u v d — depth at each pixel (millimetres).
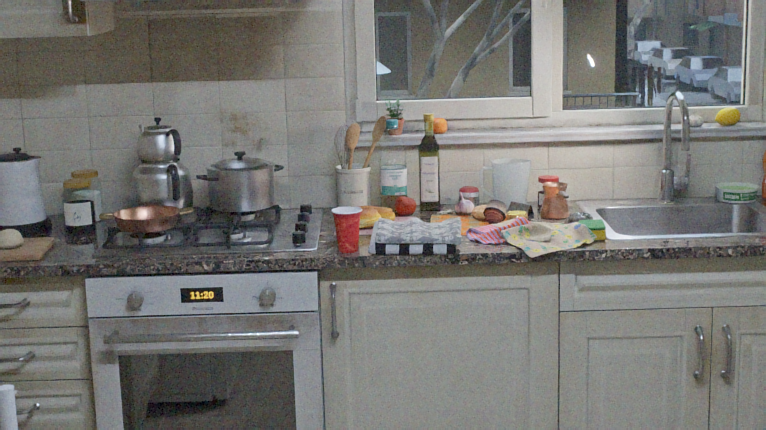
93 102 3471
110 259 2977
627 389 3070
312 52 3452
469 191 3458
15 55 3440
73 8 3088
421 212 3440
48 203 3532
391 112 3471
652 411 3083
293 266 2944
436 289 3005
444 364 3047
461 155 3522
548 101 3541
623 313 3026
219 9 3421
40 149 3498
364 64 3509
